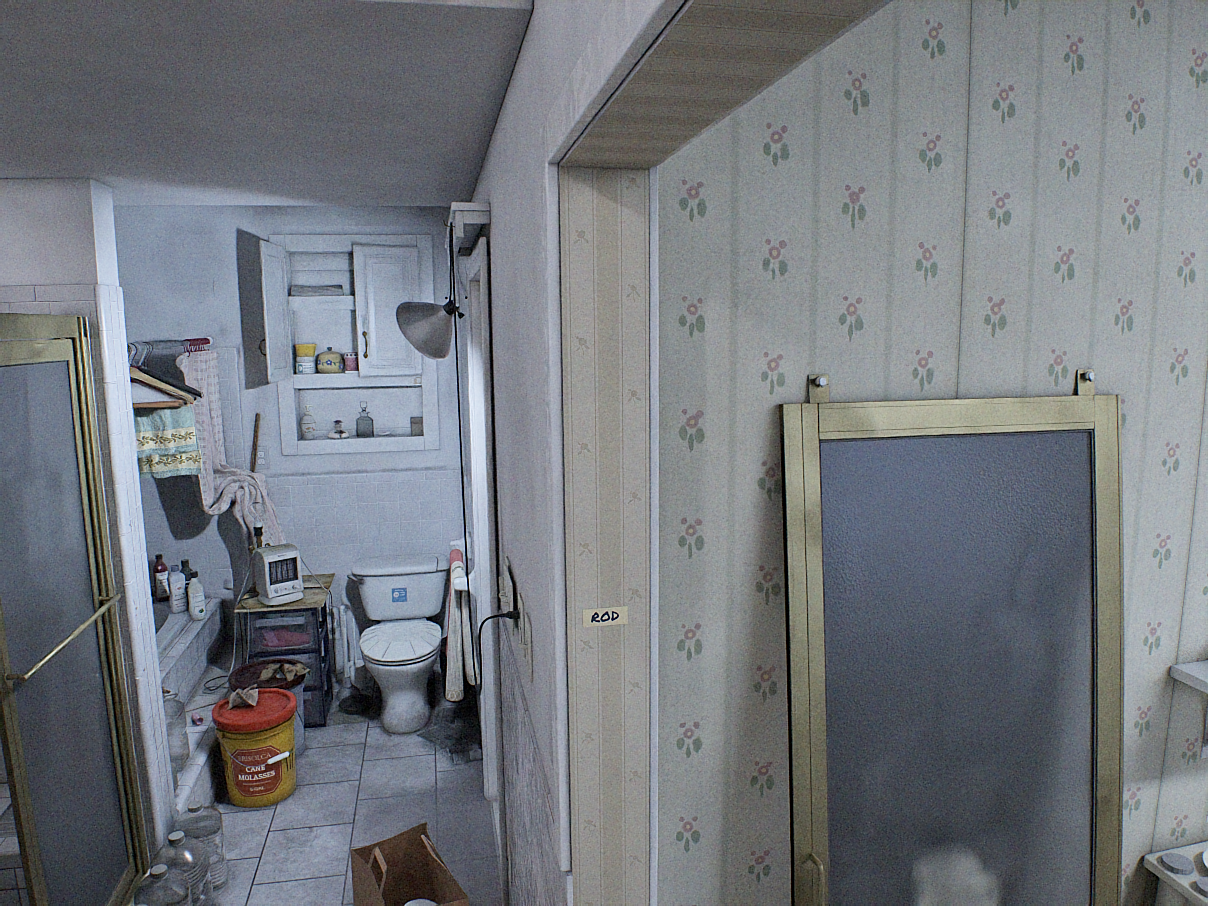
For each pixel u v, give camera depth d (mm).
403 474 4351
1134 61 1306
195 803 2671
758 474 1278
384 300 4121
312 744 3652
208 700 3583
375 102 1598
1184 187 1359
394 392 4415
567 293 999
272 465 4219
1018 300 1325
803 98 1205
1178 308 1392
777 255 1232
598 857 1121
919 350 1302
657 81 637
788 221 1228
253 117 1683
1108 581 1374
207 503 3923
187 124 1720
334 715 3933
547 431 1055
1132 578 1456
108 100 1518
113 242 2436
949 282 1295
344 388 4360
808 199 1229
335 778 3370
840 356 1276
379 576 4110
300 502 4266
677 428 1241
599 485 1043
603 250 1000
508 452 1804
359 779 3367
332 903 2611
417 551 4426
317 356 4309
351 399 4376
